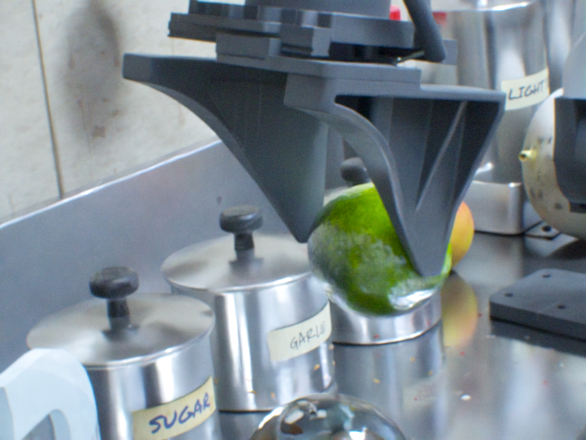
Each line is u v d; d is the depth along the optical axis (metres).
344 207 0.578
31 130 0.855
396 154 0.529
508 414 0.737
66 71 0.872
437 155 0.535
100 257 0.888
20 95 0.844
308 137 0.604
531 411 0.738
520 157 0.947
